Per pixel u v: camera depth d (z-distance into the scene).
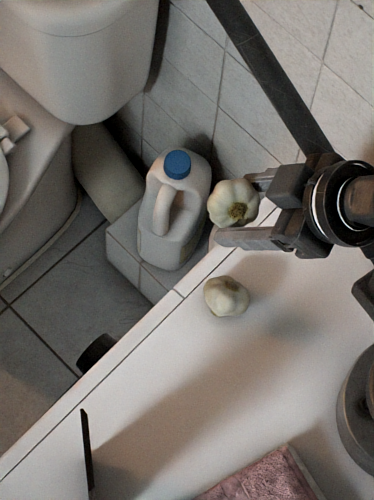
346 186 1.031
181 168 1.928
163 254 2.093
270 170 1.163
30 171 1.927
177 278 2.151
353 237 1.044
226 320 1.344
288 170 1.070
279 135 1.804
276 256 1.376
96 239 2.309
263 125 1.821
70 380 2.204
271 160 1.878
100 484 1.269
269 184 1.164
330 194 1.032
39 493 1.261
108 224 2.322
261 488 1.243
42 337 2.232
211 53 1.791
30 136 1.950
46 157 1.938
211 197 1.168
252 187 1.174
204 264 1.368
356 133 1.632
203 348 1.331
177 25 1.812
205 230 2.187
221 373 1.321
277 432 1.300
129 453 1.283
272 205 1.400
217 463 1.284
